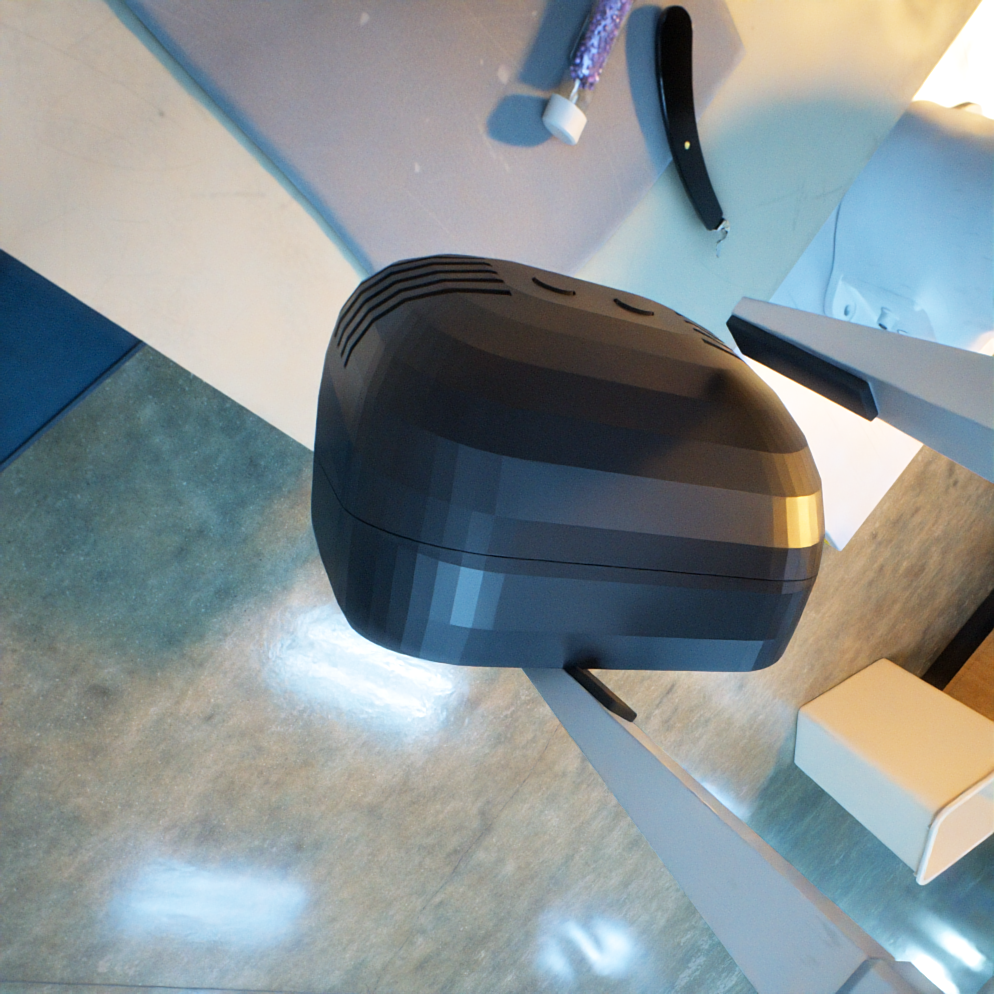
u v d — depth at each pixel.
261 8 0.273
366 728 1.376
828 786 2.227
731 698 1.965
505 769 1.637
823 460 0.784
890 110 0.442
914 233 0.601
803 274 0.645
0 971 1.232
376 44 0.296
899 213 0.603
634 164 0.374
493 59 0.319
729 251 0.433
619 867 2.102
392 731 1.412
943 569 2.211
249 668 1.190
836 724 2.114
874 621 2.153
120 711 1.115
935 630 2.385
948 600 2.327
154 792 1.213
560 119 0.333
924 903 3.914
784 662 2.011
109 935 1.309
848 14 0.397
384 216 0.328
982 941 5.152
